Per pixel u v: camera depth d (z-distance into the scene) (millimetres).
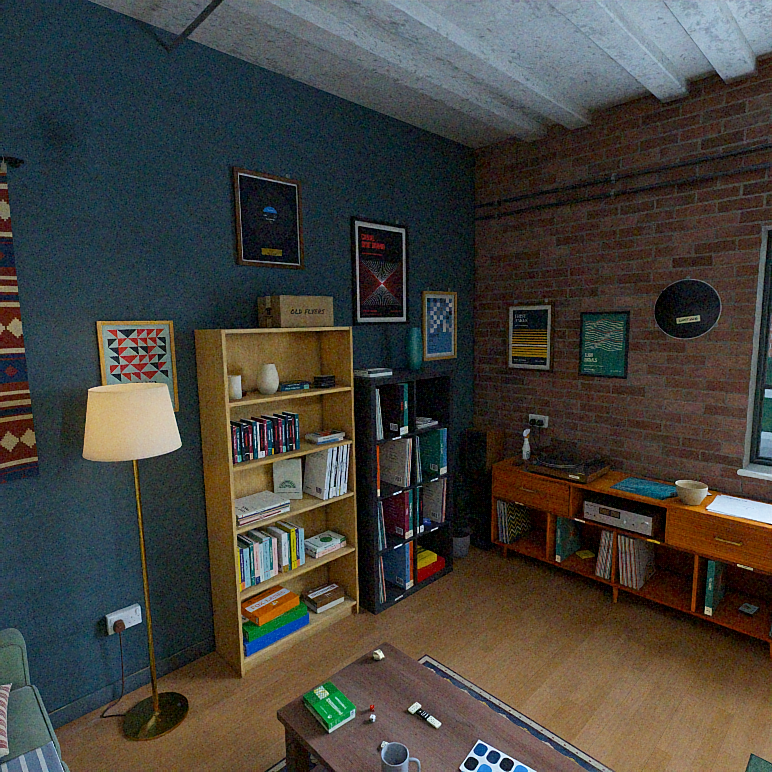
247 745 2146
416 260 3664
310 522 3144
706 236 2967
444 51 2429
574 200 3468
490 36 2433
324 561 2874
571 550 3515
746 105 2771
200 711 2339
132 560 2431
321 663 2654
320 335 3065
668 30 2406
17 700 1849
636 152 3193
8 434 2016
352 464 2970
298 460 2858
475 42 2447
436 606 3165
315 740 1652
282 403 2926
